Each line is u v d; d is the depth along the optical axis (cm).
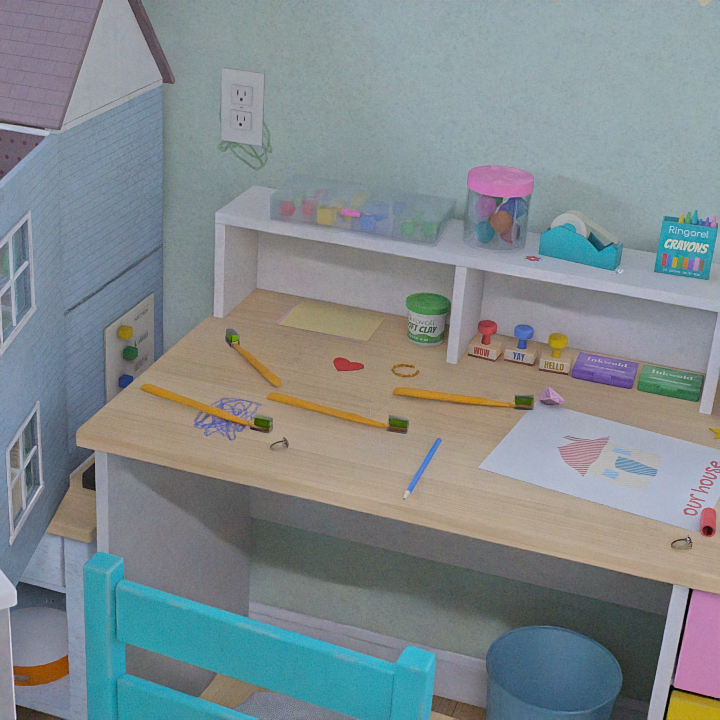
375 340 198.8
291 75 201.5
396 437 172.2
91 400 201.8
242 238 203.8
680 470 168.9
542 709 197.9
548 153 193.6
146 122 201.4
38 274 172.2
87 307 194.8
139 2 188.7
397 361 192.7
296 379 185.4
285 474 162.0
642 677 223.8
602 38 184.8
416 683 124.6
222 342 194.8
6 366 162.4
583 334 199.2
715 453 173.5
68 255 186.4
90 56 181.5
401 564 230.4
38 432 178.2
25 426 171.5
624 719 226.6
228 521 221.9
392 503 157.8
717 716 158.5
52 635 219.7
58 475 191.0
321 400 180.2
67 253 186.0
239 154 209.5
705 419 182.3
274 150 207.3
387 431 173.5
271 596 242.4
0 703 122.9
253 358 186.9
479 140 196.2
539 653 217.6
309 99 202.1
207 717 138.1
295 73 201.2
